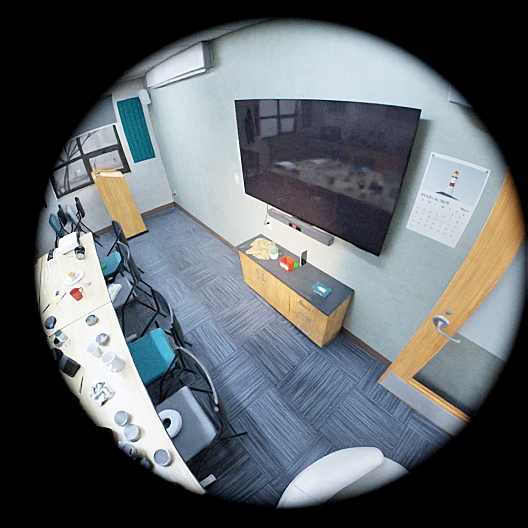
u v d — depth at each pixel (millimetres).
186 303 2502
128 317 2339
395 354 1741
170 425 1128
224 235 3293
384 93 947
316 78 1151
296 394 1735
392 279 1442
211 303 2499
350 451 955
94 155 3182
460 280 917
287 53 1183
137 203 4011
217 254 3215
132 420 956
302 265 1999
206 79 1861
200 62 1651
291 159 1507
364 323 1861
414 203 1110
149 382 1382
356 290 1749
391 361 1817
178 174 3588
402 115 884
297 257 2099
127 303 1953
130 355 1241
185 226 3876
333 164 1282
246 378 1844
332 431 1510
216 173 2572
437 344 1160
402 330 1572
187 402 1281
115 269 2284
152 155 3776
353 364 1918
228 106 1831
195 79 1983
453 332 1051
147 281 2792
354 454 928
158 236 3643
